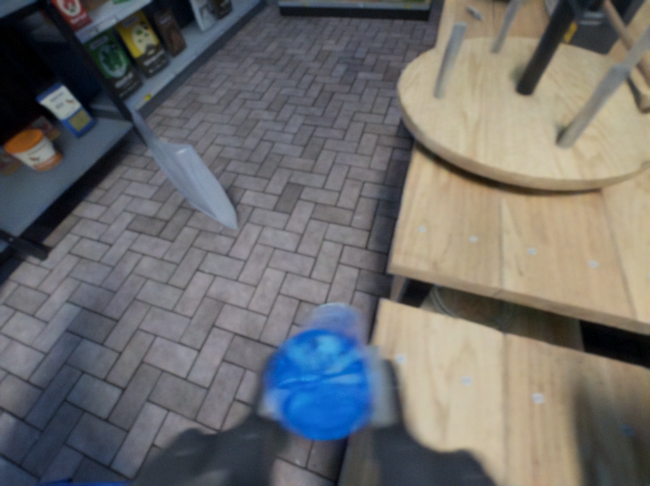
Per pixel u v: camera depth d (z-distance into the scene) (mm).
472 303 906
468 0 783
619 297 302
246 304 1177
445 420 254
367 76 2108
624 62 401
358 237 1318
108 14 1637
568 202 376
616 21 489
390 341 296
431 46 2298
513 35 649
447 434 248
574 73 457
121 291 1256
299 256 1286
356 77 2112
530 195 388
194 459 78
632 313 294
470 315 885
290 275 1235
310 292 1185
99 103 1929
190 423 952
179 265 1309
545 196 385
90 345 1131
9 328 1199
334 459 869
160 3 2311
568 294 308
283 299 1176
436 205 391
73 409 1002
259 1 2916
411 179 421
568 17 347
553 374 267
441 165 433
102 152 1536
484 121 406
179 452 78
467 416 255
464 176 417
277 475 858
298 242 1329
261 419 89
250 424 86
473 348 286
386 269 1215
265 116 1921
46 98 1439
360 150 1652
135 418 974
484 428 249
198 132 1881
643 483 220
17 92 1628
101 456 918
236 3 2833
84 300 1246
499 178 363
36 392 1044
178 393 1008
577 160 351
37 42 1605
